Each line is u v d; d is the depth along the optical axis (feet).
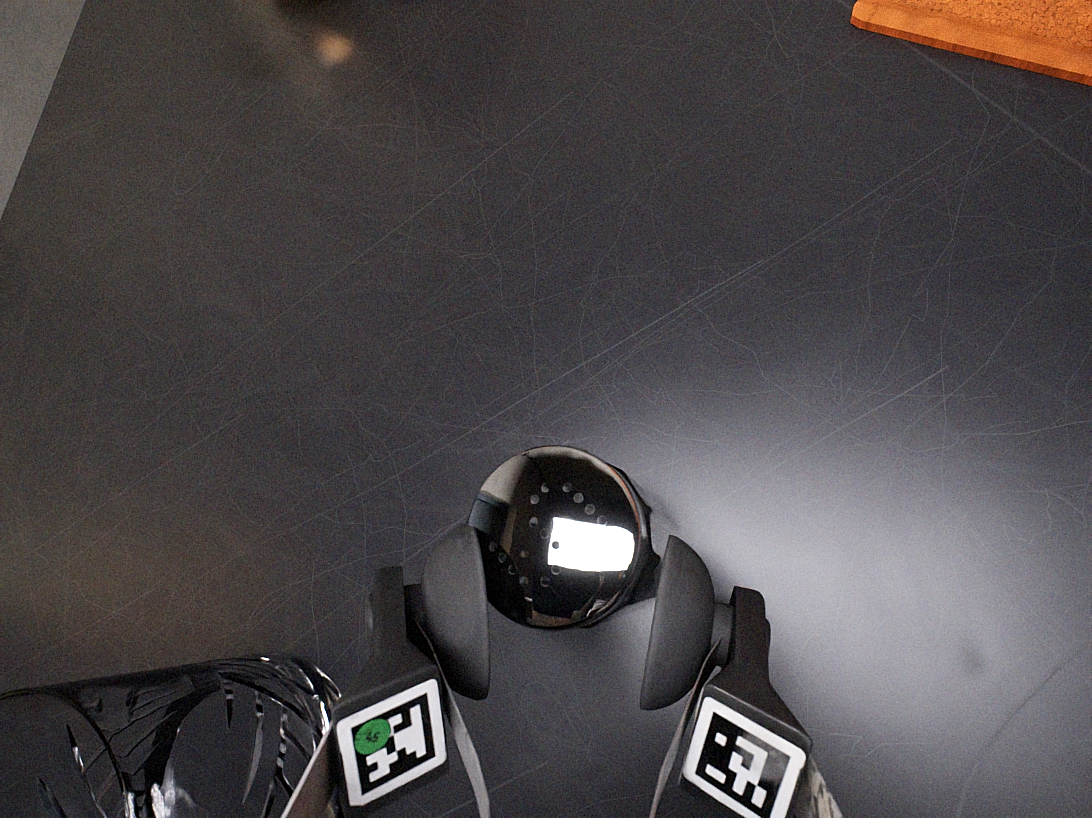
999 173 0.653
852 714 0.571
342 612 0.763
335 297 0.899
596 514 0.424
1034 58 0.661
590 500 0.428
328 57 1.041
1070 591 0.544
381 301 0.870
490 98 0.904
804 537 0.622
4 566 0.970
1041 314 0.607
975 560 0.571
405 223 0.893
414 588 0.444
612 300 0.757
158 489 0.910
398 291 0.865
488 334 0.800
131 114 1.178
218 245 1.006
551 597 0.419
